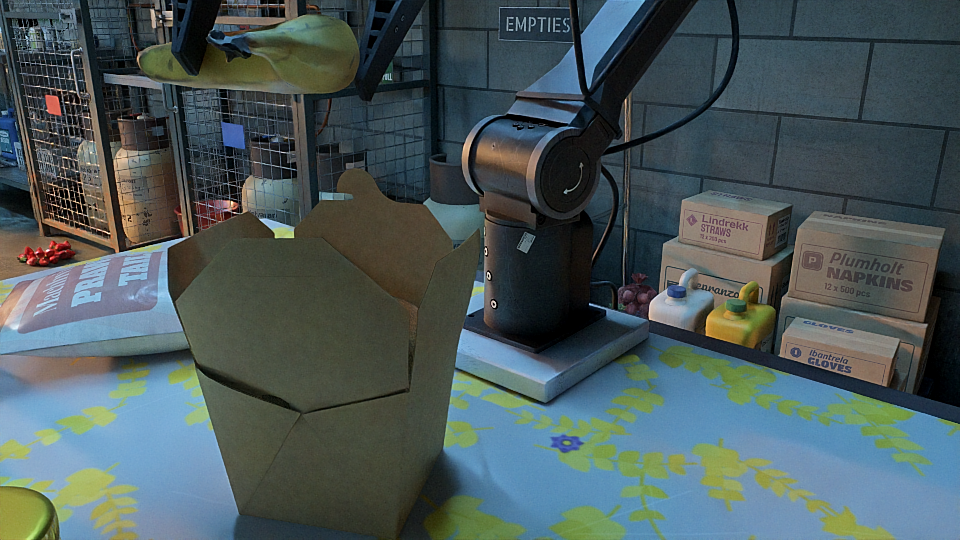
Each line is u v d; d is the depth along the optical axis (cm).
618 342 56.0
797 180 210.7
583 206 53.3
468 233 250.9
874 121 195.3
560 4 240.6
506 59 258.3
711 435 46.6
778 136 210.7
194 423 47.6
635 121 235.5
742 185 220.4
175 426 47.3
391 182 307.0
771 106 209.7
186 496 40.6
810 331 170.6
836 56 196.7
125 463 43.5
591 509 39.7
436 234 41.9
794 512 39.5
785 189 213.3
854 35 192.9
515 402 50.3
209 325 33.9
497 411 49.2
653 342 59.3
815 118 203.7
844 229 183.2
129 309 53.1
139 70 314.6
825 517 39.1
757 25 206.4
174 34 33.4
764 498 40.6
